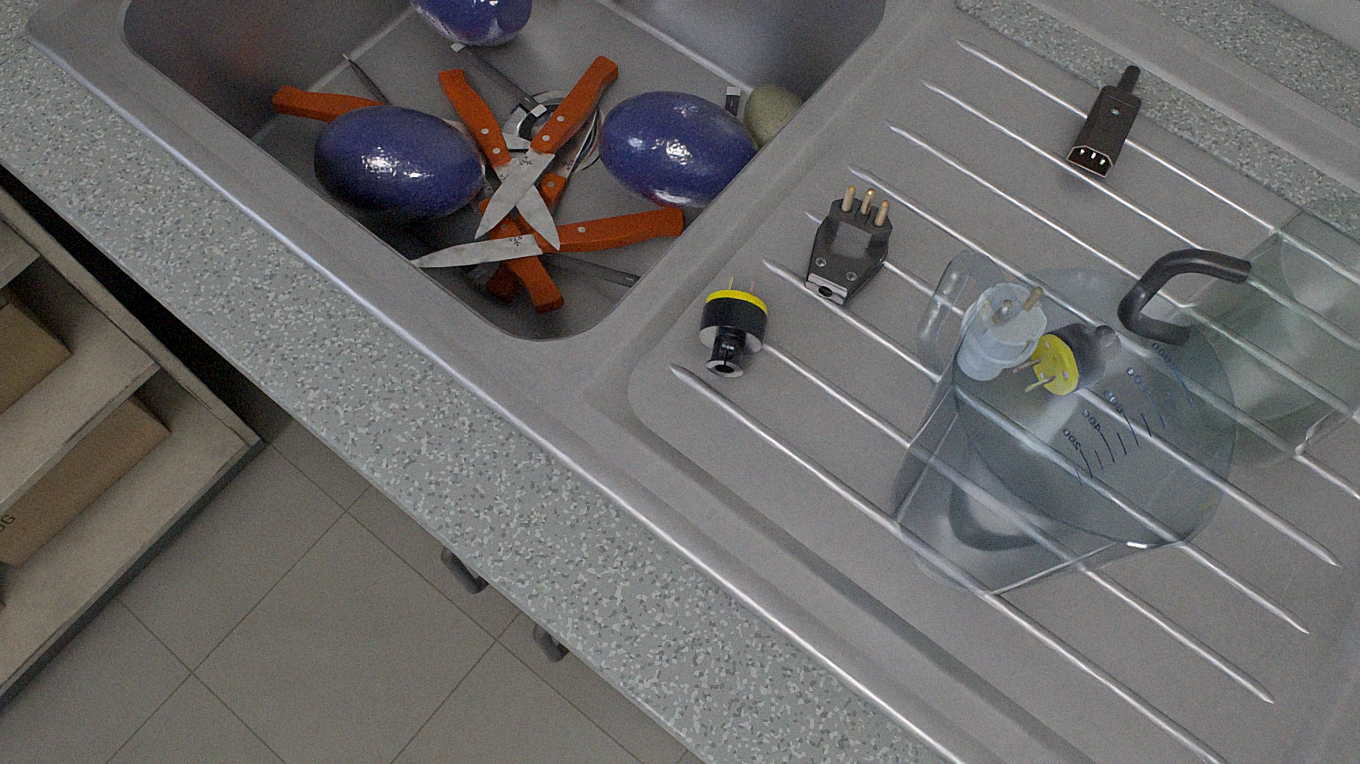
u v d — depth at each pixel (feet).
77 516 4.278
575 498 1.713
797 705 1.580
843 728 1.567
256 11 2.467
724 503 1.708
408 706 4.353
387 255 1.894
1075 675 1.621
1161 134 2.088
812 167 2.026
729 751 1.549
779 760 1.545
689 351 1.848
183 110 2.026
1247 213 2.003
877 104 2.099
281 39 2.581
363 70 2.793
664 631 1.623
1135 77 2.084
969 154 2.051
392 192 2.372
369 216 2.450
